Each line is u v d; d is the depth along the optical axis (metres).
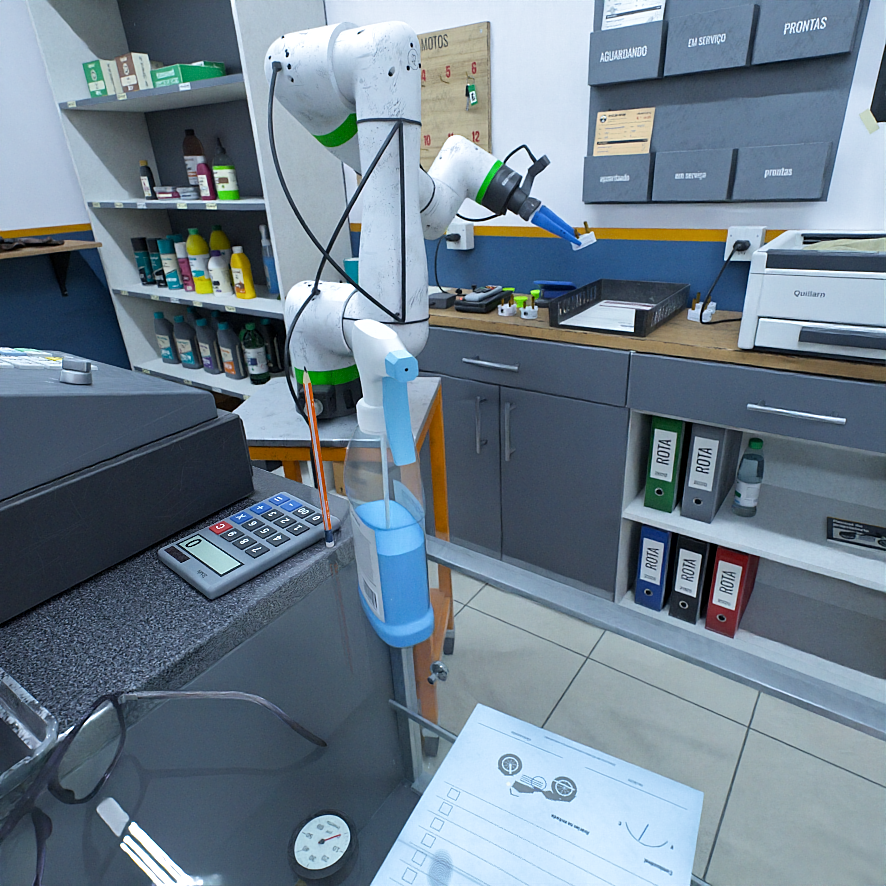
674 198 1.528
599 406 1.497
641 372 1.403
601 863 0.333
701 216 1.550
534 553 1.797
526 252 1.862
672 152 1.494
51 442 0.539
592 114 1.610
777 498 1.620
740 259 1.494
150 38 2.463
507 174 1.378
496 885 0.325
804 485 1.637
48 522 0.539
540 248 1.831
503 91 1.726
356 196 0.923
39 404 0.525
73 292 2.725
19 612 0.536
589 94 1.599
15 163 2.466
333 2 1.937
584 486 1.609
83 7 2.407
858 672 1.492
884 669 1.498
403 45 0.925
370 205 1.007
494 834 0.348
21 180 2.493
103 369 0.716
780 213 1.453
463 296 1.925
